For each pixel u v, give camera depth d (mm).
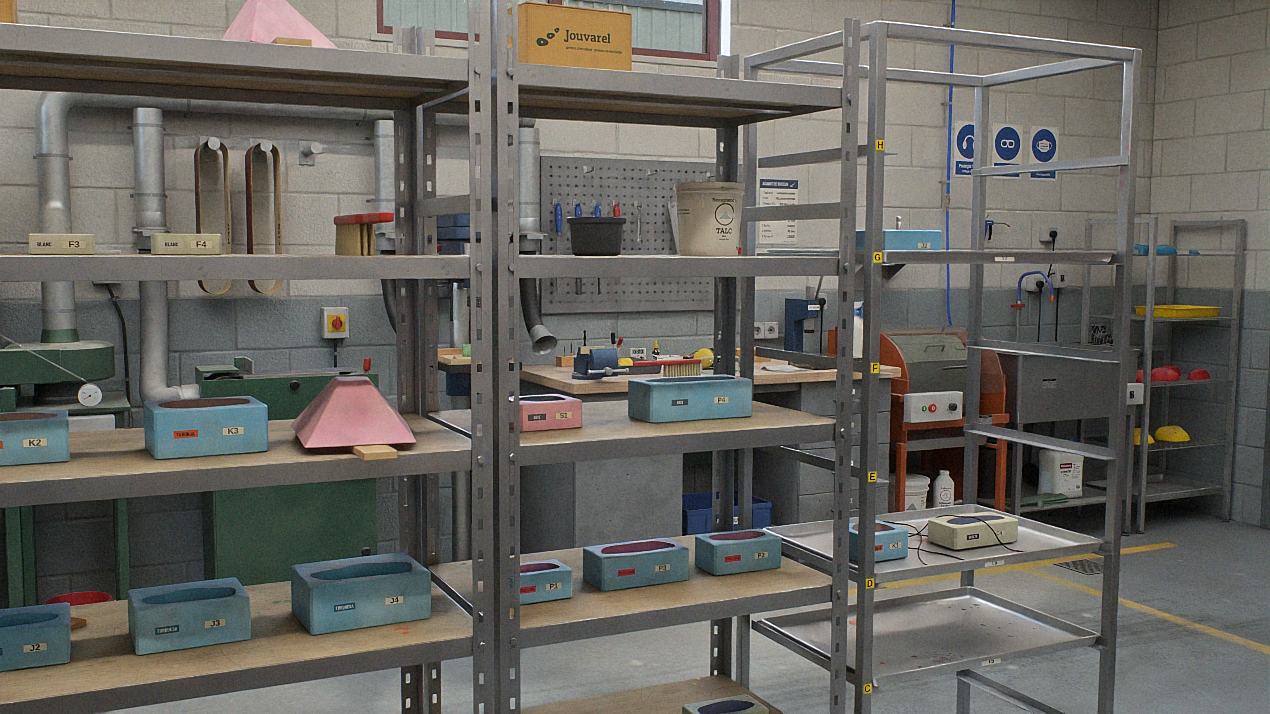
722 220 2166
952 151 5905
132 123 4269
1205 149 6206
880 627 2602
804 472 4845
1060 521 6102
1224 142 6104
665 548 2181
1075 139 6256
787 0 5417
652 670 3916
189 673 1701
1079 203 6306
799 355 2396
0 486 1566
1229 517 6154
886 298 5803
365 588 1902
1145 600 4728
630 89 1914
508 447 1870
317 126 4553
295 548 4133
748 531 2322
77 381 3832
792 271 2079
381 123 4525
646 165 5151
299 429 1894
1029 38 2251
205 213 4403
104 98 4099
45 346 3803
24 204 4141
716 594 2103
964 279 6007
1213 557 5398
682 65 5210
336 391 1847
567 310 5046
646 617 2009
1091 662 4012
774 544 2268
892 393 5151
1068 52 2297
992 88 5983
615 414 2237
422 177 2198
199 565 4498
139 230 4143
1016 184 6104
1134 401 5656
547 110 2319
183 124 4344
